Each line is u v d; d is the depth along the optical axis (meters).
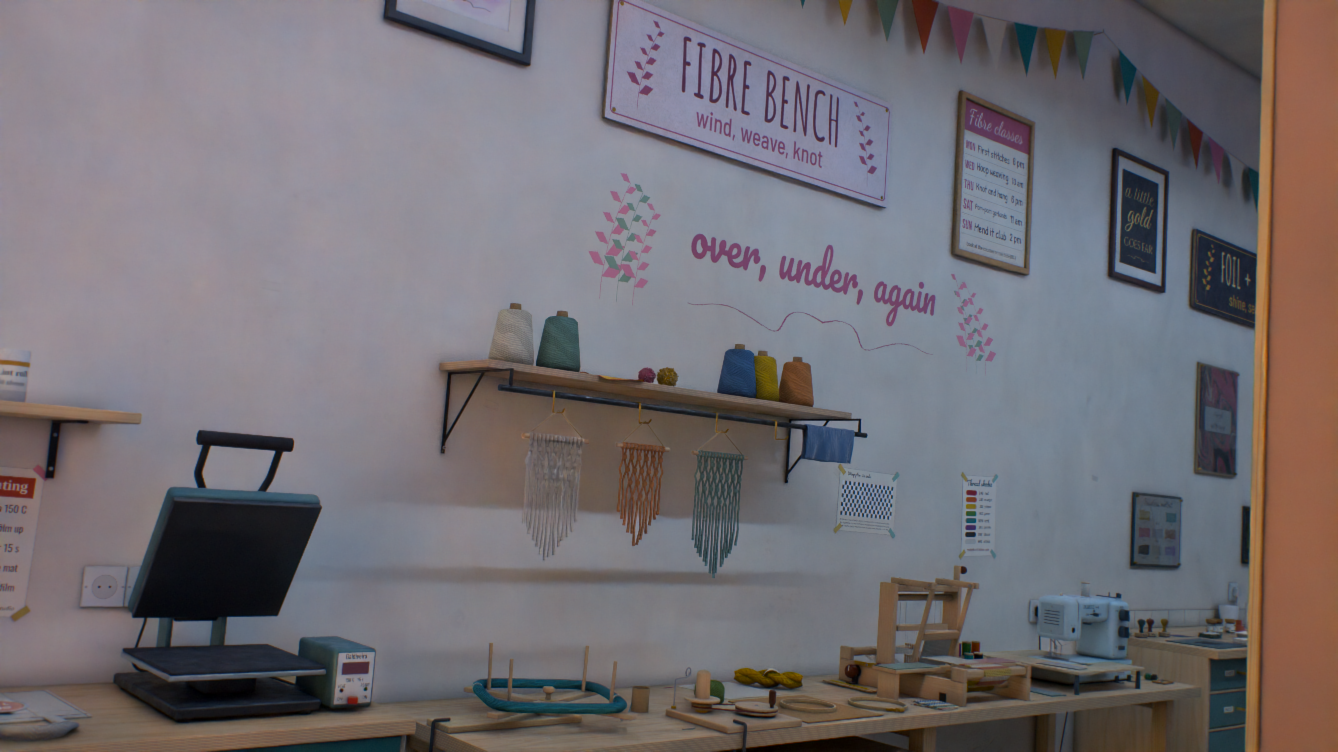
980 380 4.504
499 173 3.144
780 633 3.776
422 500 2.972
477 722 2.659
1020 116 4.684
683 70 3.548
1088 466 4.978
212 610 2.448
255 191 2.720
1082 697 3.825
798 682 3.541
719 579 3.614
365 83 2.903
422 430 2.978
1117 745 4.698
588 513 3.302
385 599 2.901
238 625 2.668
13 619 2.379
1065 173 4.924
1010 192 4.647
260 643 2.699
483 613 3.077
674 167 3.541
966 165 4.466
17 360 2.220
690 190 3.580
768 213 3.792
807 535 3.869
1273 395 1.347
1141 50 5.355
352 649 2.367
